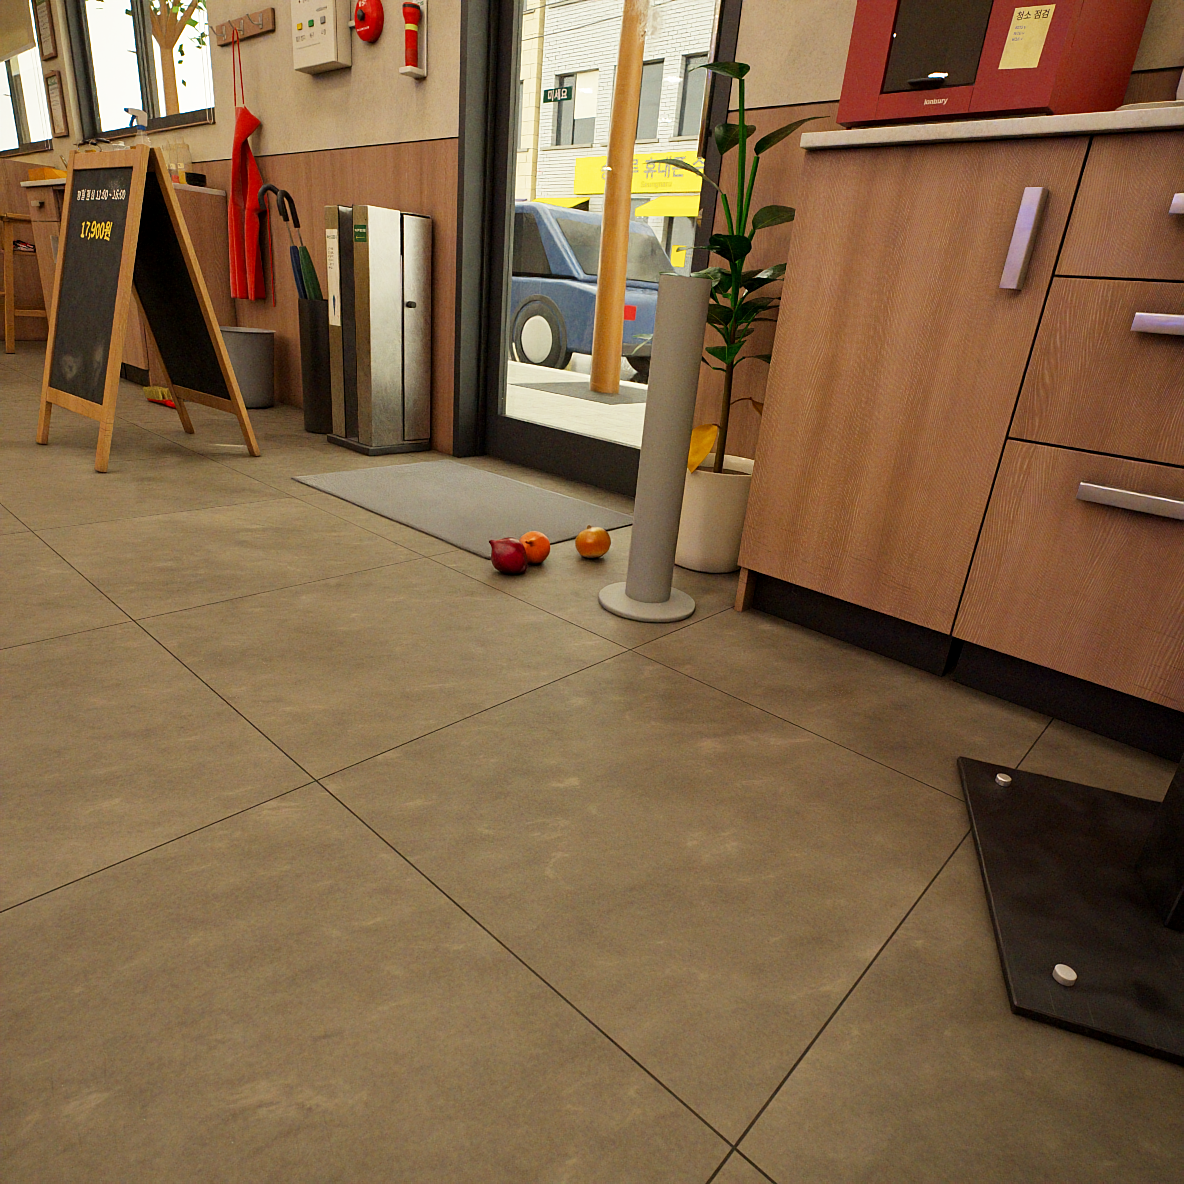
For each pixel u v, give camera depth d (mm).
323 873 784
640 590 1508
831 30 1589
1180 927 793
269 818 856
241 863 788
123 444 2481
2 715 998
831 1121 587
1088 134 1010
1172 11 1237
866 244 1224
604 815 911
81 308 2214
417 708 1103
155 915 716
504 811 902
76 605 1326
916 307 1194
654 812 925
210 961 674
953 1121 596
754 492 1460
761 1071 621
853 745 1111
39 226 3979
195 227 3397
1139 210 987
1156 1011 696
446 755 999
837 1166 556
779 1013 674
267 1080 580
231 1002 638
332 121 2802
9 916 701
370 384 2558
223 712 1050
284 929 714
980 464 1181
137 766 923
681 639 1411
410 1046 615
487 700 1142
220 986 652
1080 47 1054
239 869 780
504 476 2518
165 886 750
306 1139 543
